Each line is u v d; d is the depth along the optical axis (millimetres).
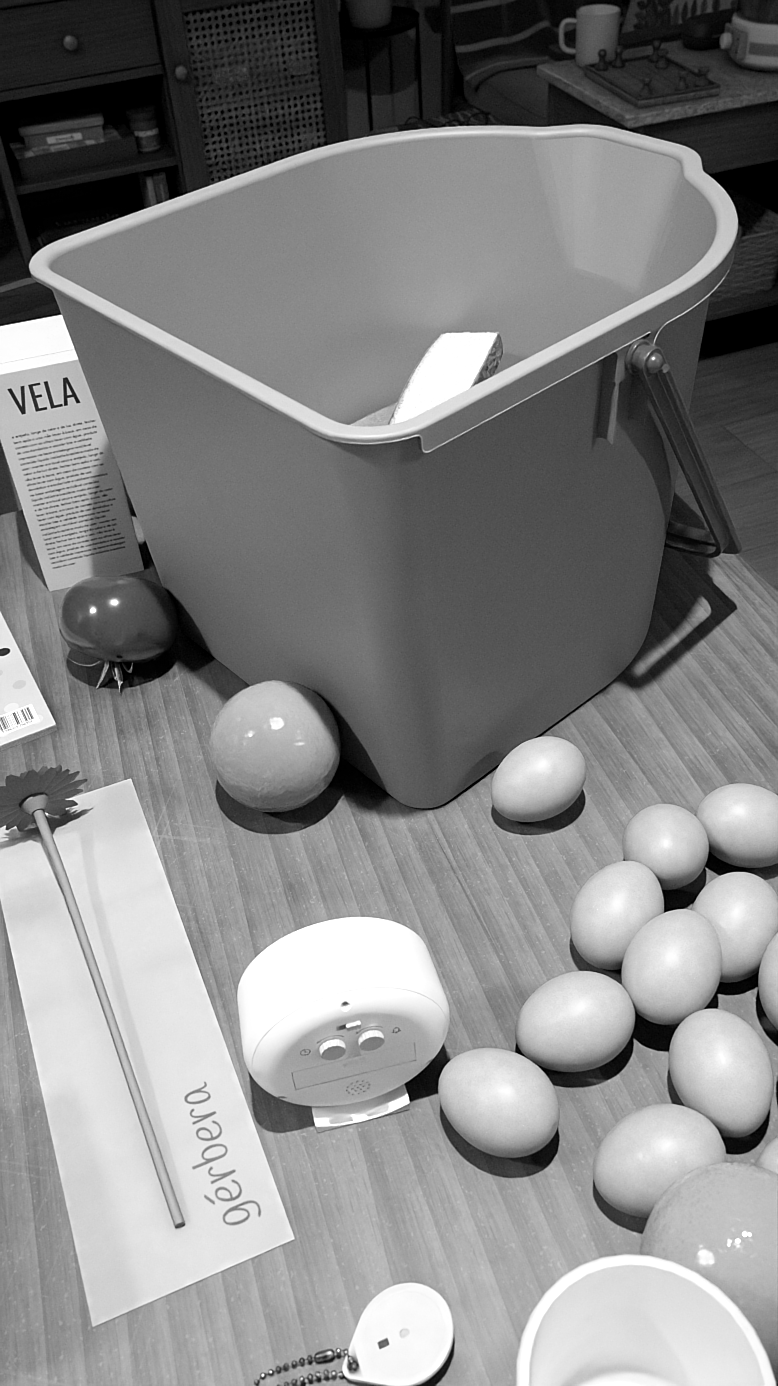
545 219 774
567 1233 507
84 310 629
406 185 774
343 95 2658
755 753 703
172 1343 485
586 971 560
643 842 606
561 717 731
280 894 650
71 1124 558
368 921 524
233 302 749
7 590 872
